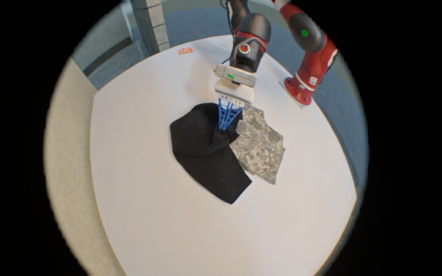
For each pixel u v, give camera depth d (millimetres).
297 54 2362
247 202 337
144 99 468
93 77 2125
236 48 173
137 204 334
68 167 253
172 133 377
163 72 526
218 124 330
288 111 444
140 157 384
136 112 447
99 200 329
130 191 347
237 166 355
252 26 167
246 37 171
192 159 358
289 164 370
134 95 482
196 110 391
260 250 284
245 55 188
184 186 355
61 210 151
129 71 562
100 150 395
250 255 281
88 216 271
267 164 367
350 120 1598
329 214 291
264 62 565
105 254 243
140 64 578
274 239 292
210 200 341
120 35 2049
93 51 1784
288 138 402
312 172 356
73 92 333
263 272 253
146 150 392
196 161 353
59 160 208
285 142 397
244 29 179
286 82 483
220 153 336
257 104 450
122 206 329
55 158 186
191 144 347
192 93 468
